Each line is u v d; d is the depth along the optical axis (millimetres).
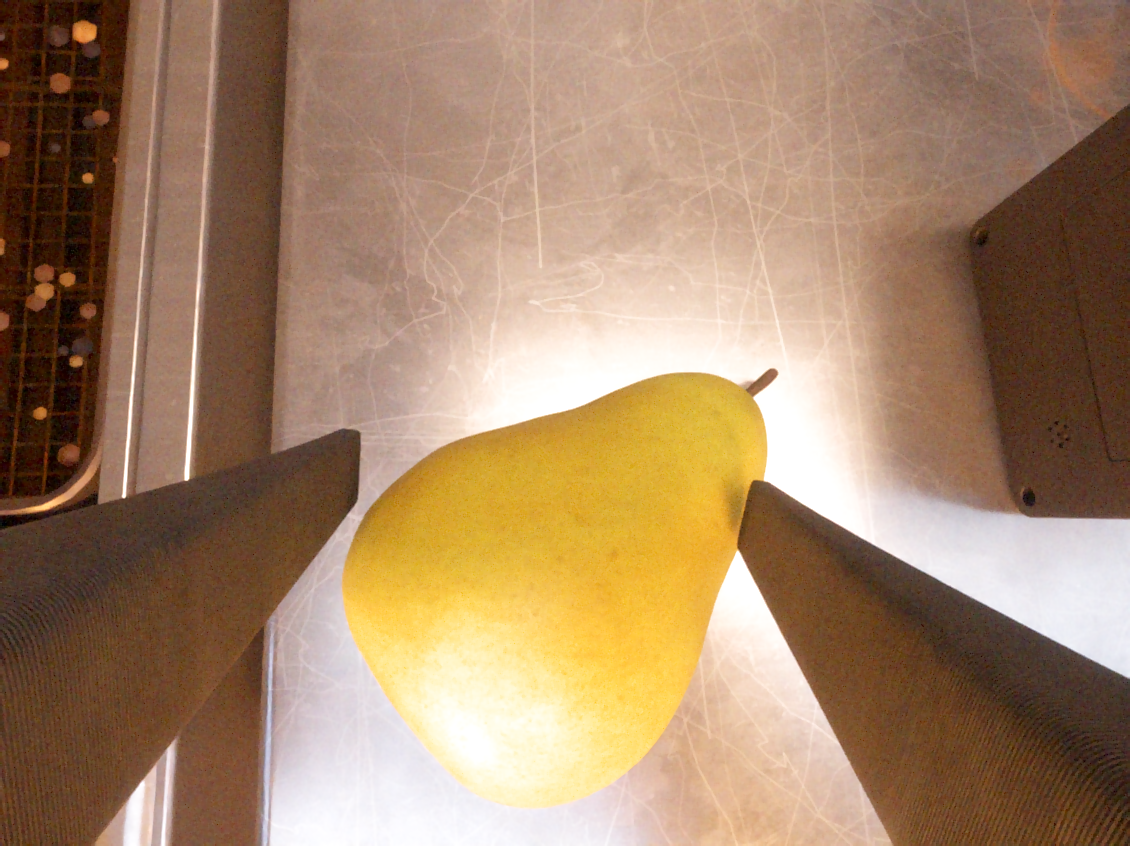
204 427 159
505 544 83
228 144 176
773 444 151
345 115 164
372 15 168
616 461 99
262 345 192
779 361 154
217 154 170
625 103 165
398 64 166
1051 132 164
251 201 188
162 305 160
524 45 167
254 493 67
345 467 96
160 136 168
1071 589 146
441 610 81
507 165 162
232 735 168
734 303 156
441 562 84
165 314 159
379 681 91
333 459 90
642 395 117
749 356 154
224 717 164
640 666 86
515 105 164
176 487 63
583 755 84
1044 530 148
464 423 151
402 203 160
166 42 172
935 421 152
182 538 54
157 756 54
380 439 151
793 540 85
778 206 160
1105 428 120
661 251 158
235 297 177
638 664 86
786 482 149
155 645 51
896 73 166
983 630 54
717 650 143
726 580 146
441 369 153
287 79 167
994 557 147
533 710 79
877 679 62
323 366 153
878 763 60
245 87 186
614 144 163
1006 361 147
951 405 152
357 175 161
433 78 166
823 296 157
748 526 104
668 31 168
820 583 76
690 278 157
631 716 87
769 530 94
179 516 56
